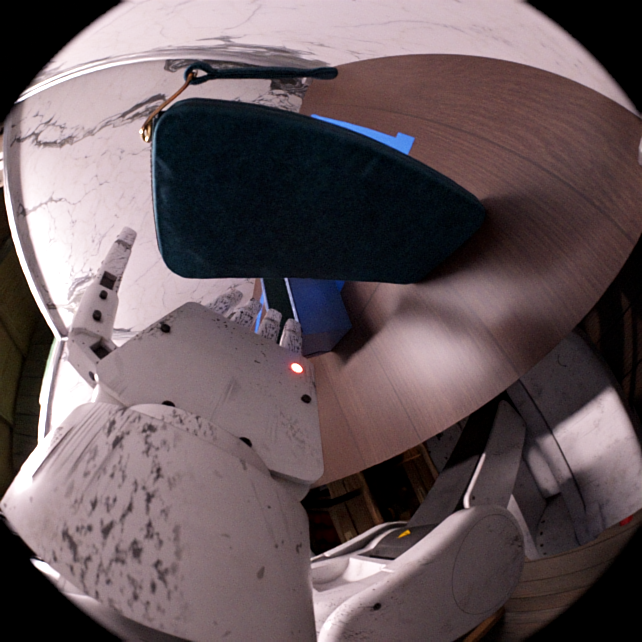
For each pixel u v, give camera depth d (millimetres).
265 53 253
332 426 344
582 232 75
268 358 114
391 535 248
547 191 89
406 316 212
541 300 106
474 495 229
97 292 73
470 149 131
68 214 331
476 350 150
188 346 86
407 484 1007
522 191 105
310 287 288
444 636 54
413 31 92
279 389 97
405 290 211
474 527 151
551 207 90
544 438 308
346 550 266
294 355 133
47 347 969
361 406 278
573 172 69
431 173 96
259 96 359
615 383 210
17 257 686
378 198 101
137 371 59
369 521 696
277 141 67
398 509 1046
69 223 348
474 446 326
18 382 713
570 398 271
